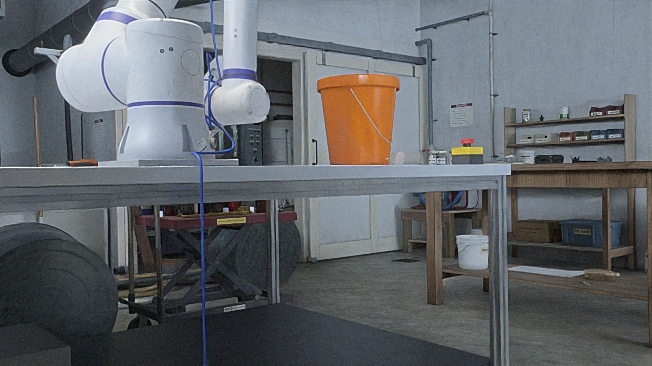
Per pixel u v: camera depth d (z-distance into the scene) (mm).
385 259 5880
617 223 4951
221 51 5288
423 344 2124
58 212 4495
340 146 1885
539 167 3197
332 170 1445
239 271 4256
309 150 5729
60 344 1372
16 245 2338
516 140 5945
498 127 6097
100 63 1306
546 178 3249
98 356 2053
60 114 5680
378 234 6333
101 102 1366
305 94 5746
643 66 5033
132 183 1139
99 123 4918
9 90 6113
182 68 1249
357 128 1858
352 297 4103
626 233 5163
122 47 1279
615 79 5208
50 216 4460
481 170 1807
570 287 3210
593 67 5351
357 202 6146
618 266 5220
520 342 2966
